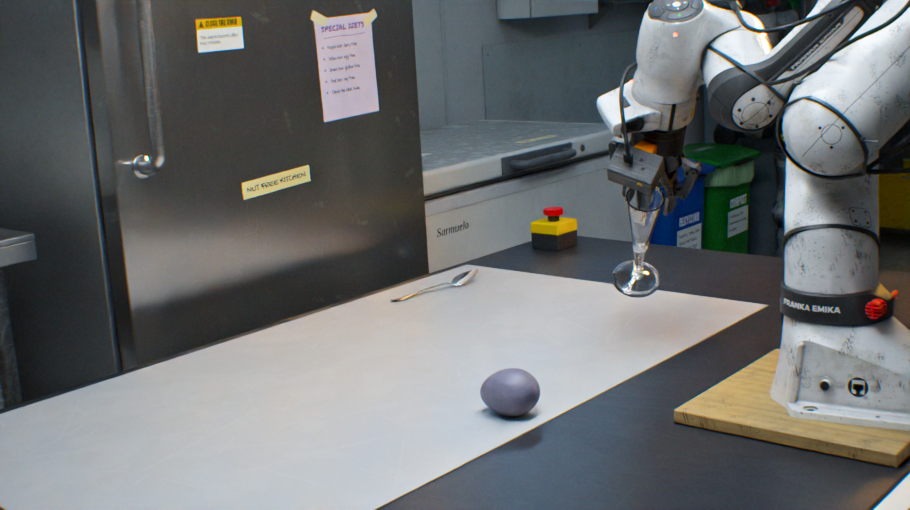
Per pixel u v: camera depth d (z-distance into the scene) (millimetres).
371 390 1567
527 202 2928
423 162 2759
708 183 4186
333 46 2183
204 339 2006
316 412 1493
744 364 1594
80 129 1867
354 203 2266
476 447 1350
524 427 1404
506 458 1317
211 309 2012
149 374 1683
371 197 2302
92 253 1915
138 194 1873
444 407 1488
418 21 3492
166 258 1928
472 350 1721
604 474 1258
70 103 1872
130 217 1864
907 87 1247
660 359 1631
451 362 1670
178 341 1962
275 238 2114
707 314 1840
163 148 1833
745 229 4397
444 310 1949
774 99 1445
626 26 4408
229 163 2015
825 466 1241
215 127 1984
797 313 1352
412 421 1444
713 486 1210
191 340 1984
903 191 5334
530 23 3931
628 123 1560
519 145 2972
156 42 1872
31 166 1985
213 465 1333
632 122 1562
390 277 2366
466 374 1613
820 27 1397
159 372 1691
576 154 3074
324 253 2215
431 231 2649
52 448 1406
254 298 2087
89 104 1854
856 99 1220
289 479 1284
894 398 1300
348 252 2265
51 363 2073
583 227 3138
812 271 1332
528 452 1331
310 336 1838
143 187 1879
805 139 1234
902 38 1244
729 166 4210
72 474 1322
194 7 1925
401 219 2377
